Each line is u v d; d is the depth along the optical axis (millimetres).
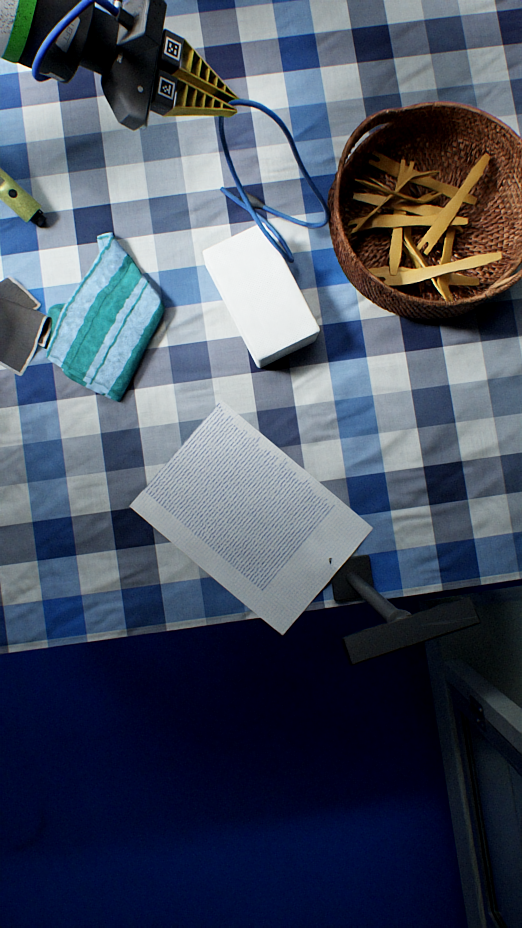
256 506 910
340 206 926
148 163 941
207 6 957
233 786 1721
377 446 917
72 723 1729
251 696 1737
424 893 1707
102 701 1733
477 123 873
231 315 916
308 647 1746
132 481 912
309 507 910
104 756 1724
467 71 954
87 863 1706
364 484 914
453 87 952
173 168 941
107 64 624
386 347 926
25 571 902
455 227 915
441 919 1703
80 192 938
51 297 927
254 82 950
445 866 1712
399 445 917
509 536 910
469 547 909
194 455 914
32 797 1716
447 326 929
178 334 925
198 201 938
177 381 921
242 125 946
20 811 1713
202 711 1733
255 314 864
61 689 1734
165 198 938
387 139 902
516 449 918
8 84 947
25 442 914
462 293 926
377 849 1713
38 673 1737
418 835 1717
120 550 905
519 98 952
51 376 920
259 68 952
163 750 1726
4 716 1729
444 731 1540
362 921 1701
